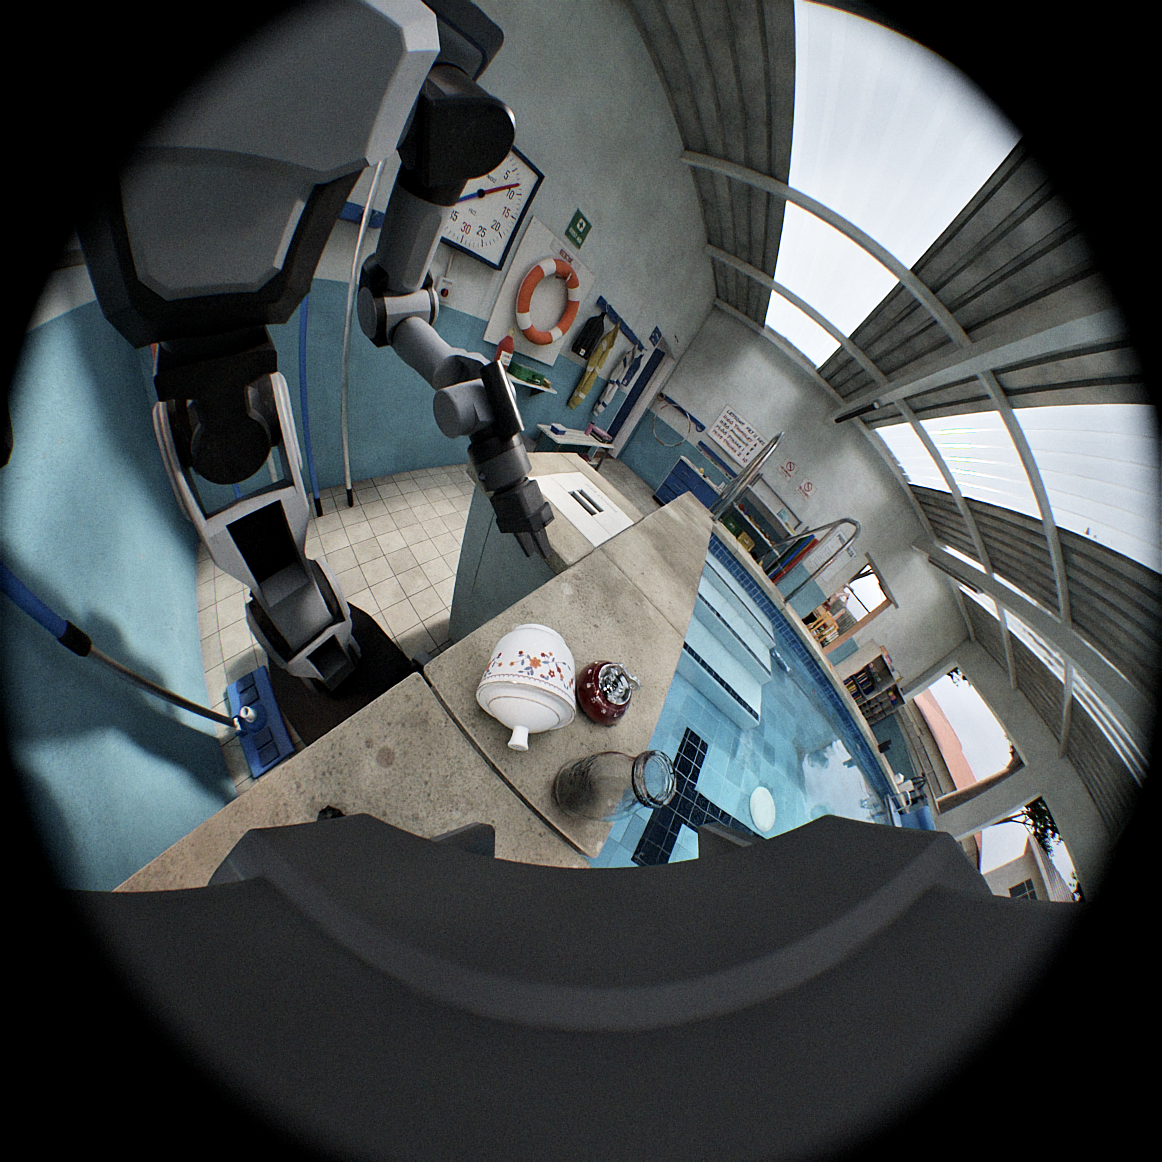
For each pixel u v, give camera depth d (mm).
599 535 623
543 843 191
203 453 86
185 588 320
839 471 2668
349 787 137
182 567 316
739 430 3393
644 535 774
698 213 1193
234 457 125
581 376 2275
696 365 3362
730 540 1594
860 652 3035
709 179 767
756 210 811
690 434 3882
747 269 1534
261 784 87
